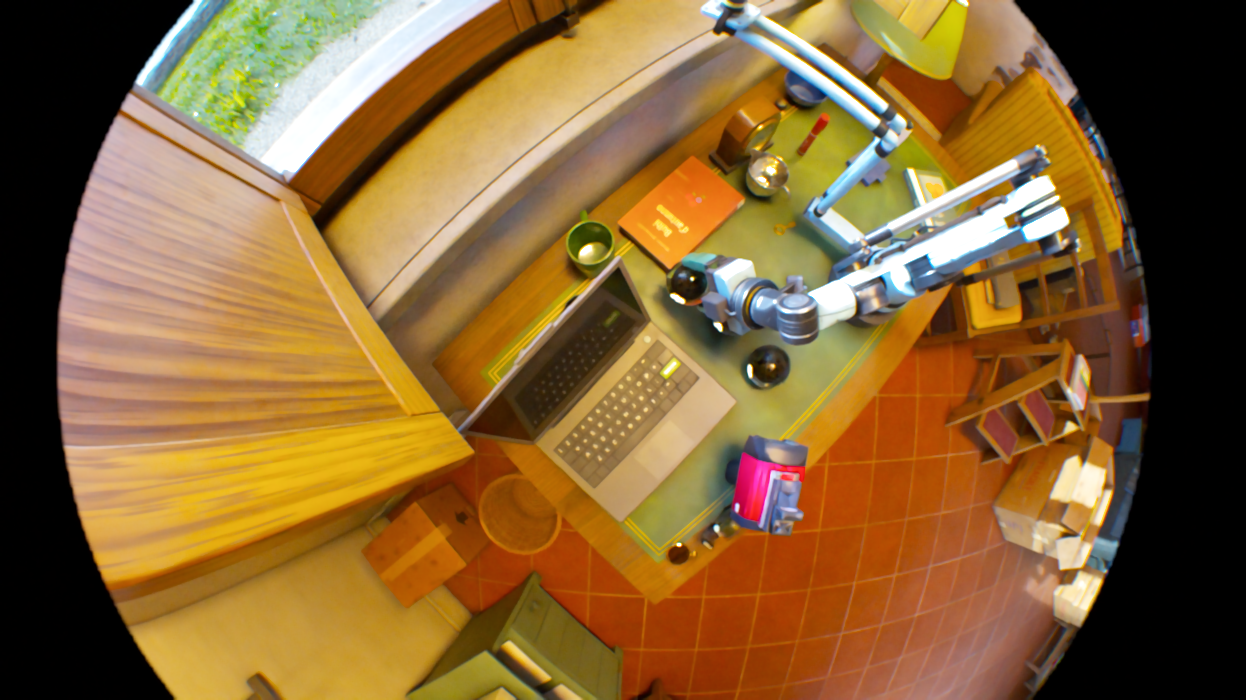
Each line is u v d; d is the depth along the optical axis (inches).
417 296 18.79
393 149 18.32
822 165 26.50
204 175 7.00
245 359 5.73
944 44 13.45
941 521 50.20
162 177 4.76
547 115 17.64
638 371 25.76
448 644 46.56
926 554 49.93
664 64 17.41
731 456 25.56
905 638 48.50
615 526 25.84
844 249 25.90
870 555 51.23
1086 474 26.35
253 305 6.91
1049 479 37.31
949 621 47.47
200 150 6.99
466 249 18.99
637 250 27.13
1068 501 29.40
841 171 26.34
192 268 5.24
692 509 25.49
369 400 9.11
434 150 18.04
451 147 17.95
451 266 21.05
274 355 6.69
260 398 5.55
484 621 47.22
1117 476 32.81
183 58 103.19
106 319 2.36
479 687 31.91
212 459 3.66
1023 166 7.08
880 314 23.57
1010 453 42.41
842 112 26.69
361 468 6.83
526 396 20.40
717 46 17.80
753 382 25.81
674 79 18.50
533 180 18.27
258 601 26.76
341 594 38.64
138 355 3.03
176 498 2.67
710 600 53.15
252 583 27.79
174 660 9.67
